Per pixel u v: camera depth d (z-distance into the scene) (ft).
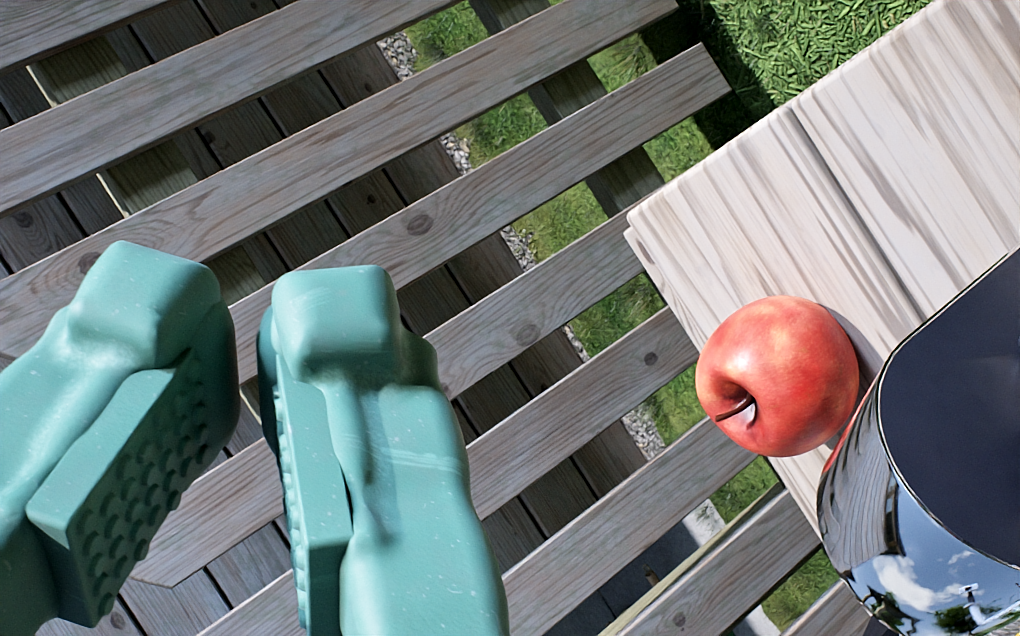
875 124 1.583
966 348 1.077
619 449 7.149
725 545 4.354
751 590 4.348
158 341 0.486
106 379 0.486
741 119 5.187
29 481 0.451
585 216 6.389
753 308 1.782
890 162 1.596
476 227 4.259
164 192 3.901
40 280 3.618
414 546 0.452
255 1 6.909
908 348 1.069
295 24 4.168
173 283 0.496
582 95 4.659
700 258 1.994
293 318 0.495
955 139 1.501
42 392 0.484
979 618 1.013
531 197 4.380
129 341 0.487
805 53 4.738
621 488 4.237
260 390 0.534
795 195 1.757
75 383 0.489
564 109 4.609
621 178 4.637
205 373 0.516
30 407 0.478
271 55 4.103
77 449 0.462
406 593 0.438
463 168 7.131
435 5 4.416
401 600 0.436
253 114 6.737
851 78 1.575
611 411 4.297
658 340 4.450
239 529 3.674
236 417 0.556
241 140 6.671
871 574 1.065
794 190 1.754
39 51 3.786
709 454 4.418
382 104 4.228
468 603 0.439
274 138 6.753
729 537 4.413
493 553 0.461
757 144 1.764
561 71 4.606
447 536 0.457
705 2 5.002
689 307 2.084
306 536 0.446
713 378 1.796
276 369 0.511
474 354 4.135
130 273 0.496
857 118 1.600
